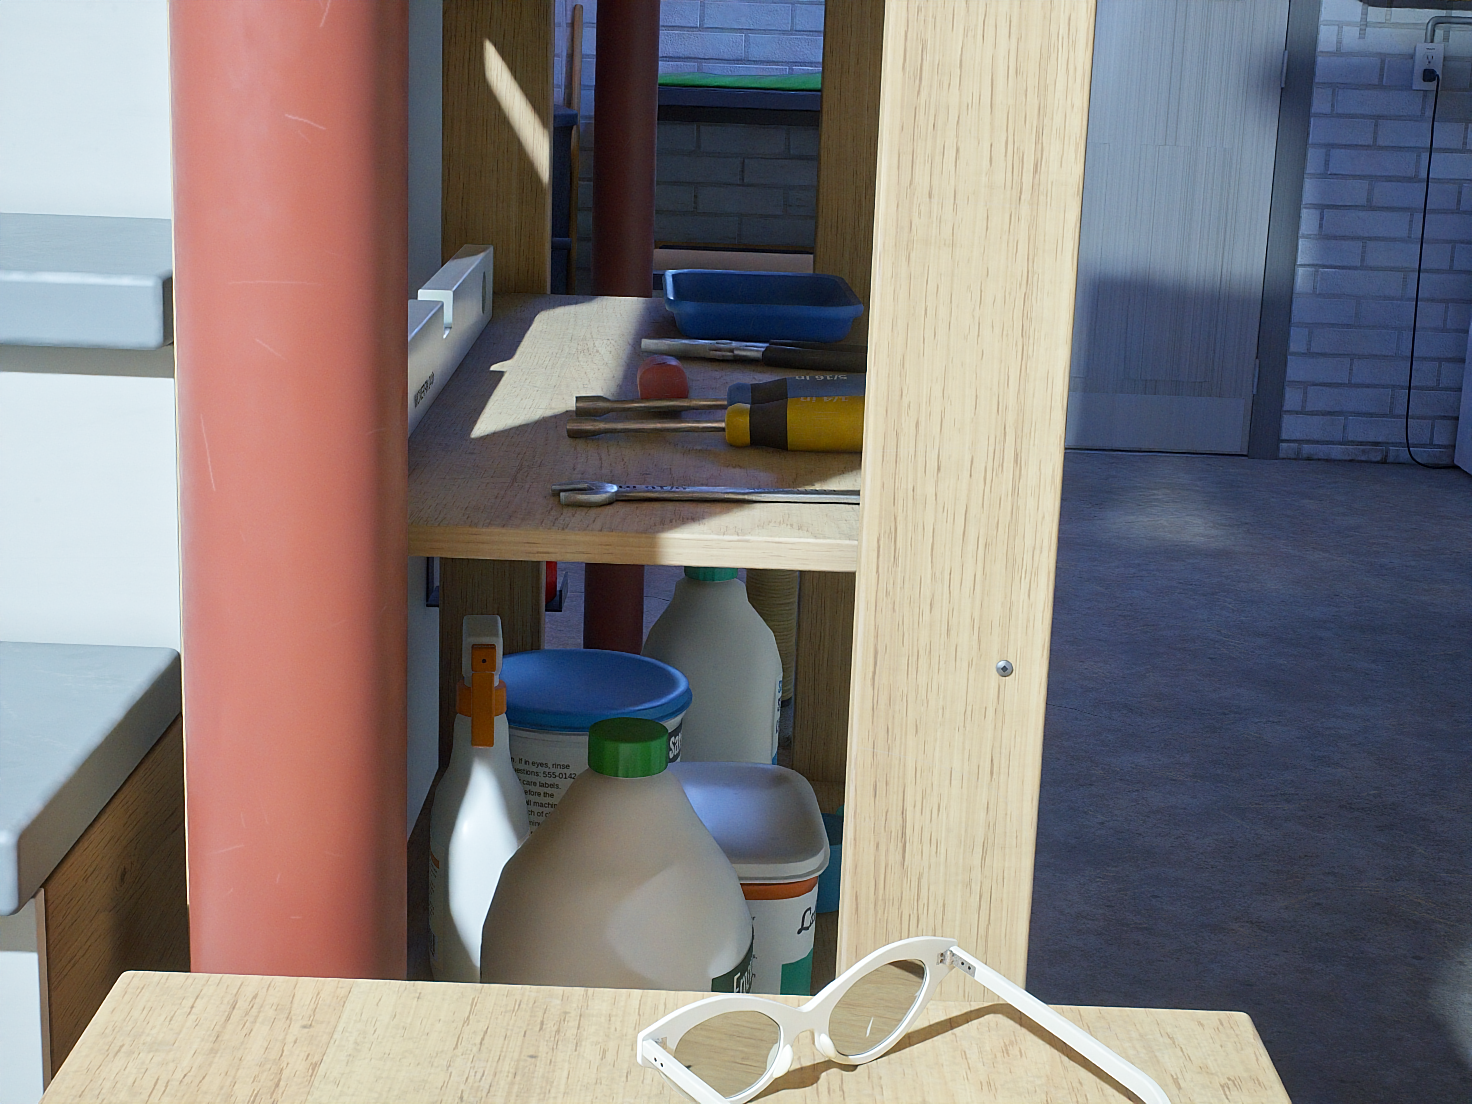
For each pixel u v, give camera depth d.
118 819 1.067
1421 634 4.263
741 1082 0.765
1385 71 5.649
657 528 1.069
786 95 5.238
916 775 1.046
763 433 1.260
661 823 1.190
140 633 1.178
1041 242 0.987
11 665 1.133
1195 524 5.109
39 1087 0.966
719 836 1.424
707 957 1.168
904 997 0.806
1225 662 4.030
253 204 0.832
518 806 1.521
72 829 0.992
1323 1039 2.557
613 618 3.339
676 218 5.748
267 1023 0.814
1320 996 2.669
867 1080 0.788
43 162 1.368
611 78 3.156
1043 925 2.845
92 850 1.024
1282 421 5.865
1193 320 5.796
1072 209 0.983
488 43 1.830
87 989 1.025
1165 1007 2.624
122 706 1.079
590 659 1.725
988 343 0.997
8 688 1.097
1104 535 4.969
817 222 1.863
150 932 1.134
